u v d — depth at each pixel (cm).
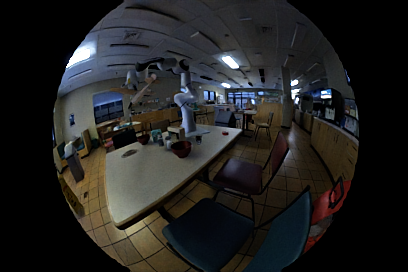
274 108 381.5
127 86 45.1
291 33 60.4
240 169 83.1
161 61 55.8
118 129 152.3
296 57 150.2
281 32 79.0
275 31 86.9
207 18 96.8
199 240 27.6
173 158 51.6
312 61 105.0
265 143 228.5
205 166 45.0
